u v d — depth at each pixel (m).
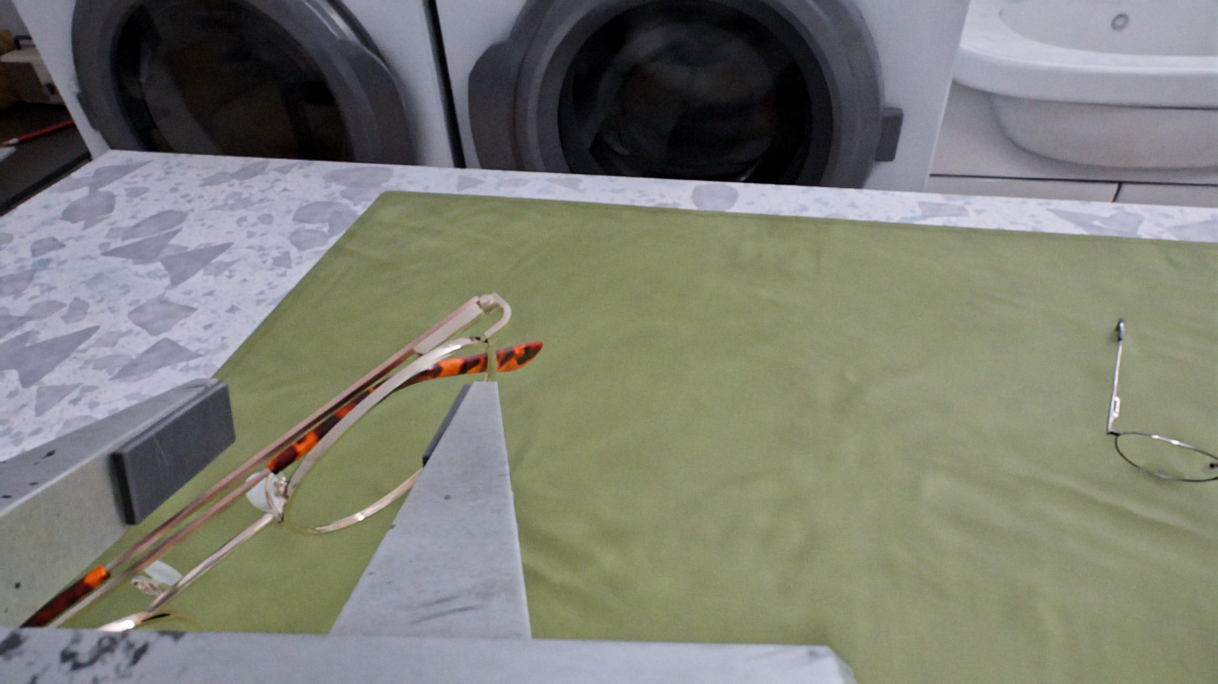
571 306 0.588
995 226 0.640
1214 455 0.436
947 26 0.807
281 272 0.655
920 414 0.475
